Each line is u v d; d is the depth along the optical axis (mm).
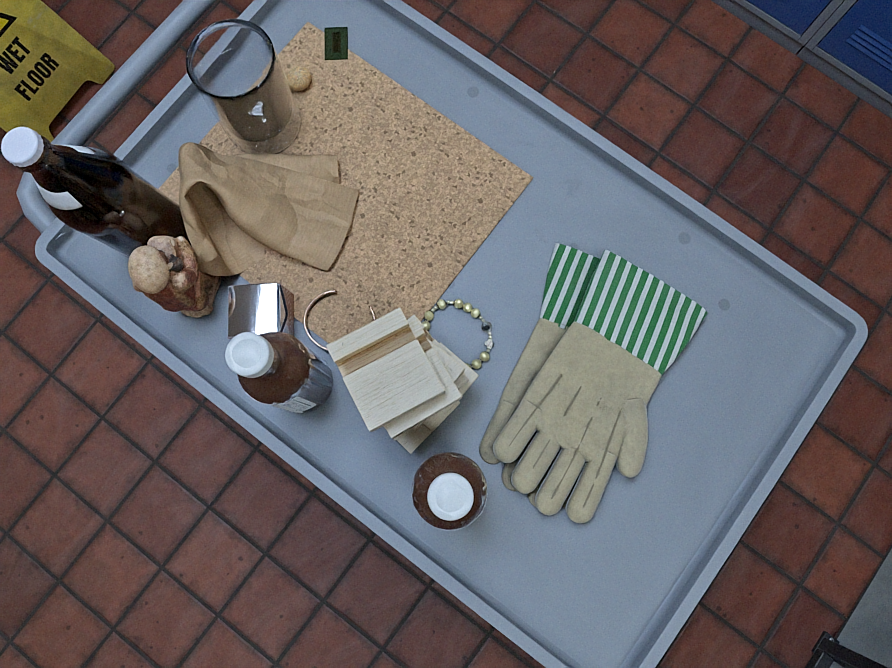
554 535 621
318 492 1426
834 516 1416
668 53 1621
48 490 1425
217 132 694
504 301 662
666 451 635
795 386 647
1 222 1539
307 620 1379
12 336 1488
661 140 1577
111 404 1462
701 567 602
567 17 1639
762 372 649
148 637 1370
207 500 1422
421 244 671
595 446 613
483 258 671
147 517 1415
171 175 685
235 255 665
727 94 1600
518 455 613
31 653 1363
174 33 689
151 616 1378
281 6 723
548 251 672
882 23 1390
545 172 688
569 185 685
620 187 685
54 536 1407
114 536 1408
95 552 1401
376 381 504
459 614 1380
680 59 1618
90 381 1470
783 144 1576
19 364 1476
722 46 1624
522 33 1630
